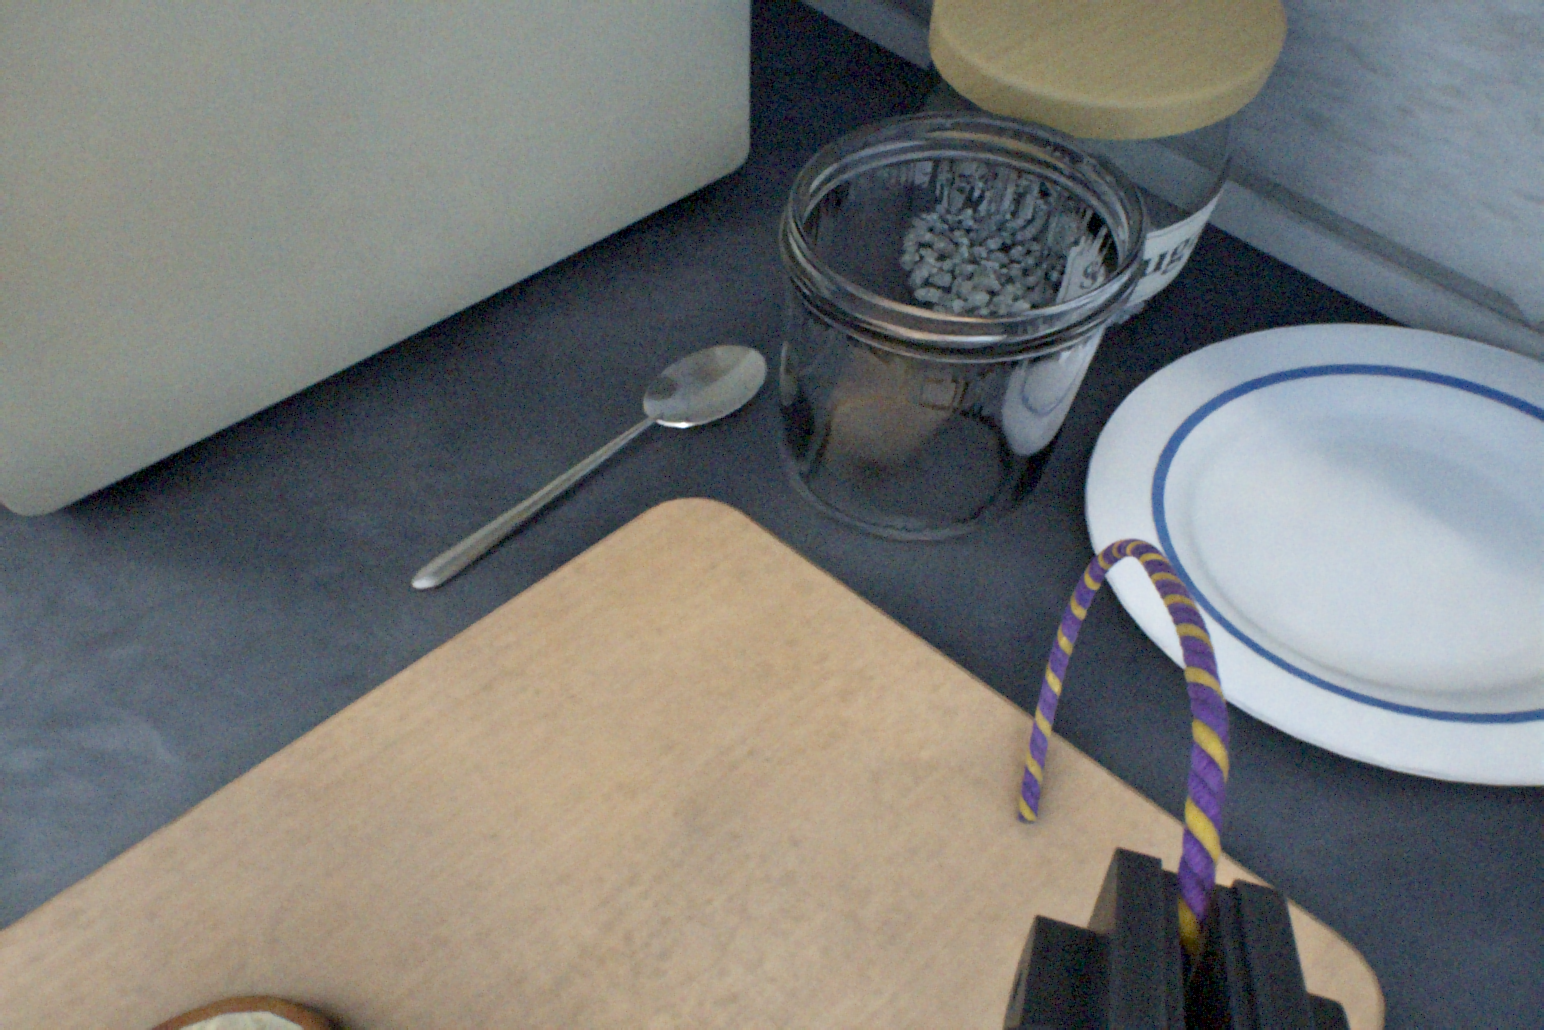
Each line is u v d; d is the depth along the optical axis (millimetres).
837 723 310
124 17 264
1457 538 361
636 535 342
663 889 286
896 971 276
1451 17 344
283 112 303
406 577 353
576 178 388
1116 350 408
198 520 363
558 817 295
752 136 467
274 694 332
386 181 339
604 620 326
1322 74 379
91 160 281
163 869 287
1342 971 279
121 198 293
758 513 368
